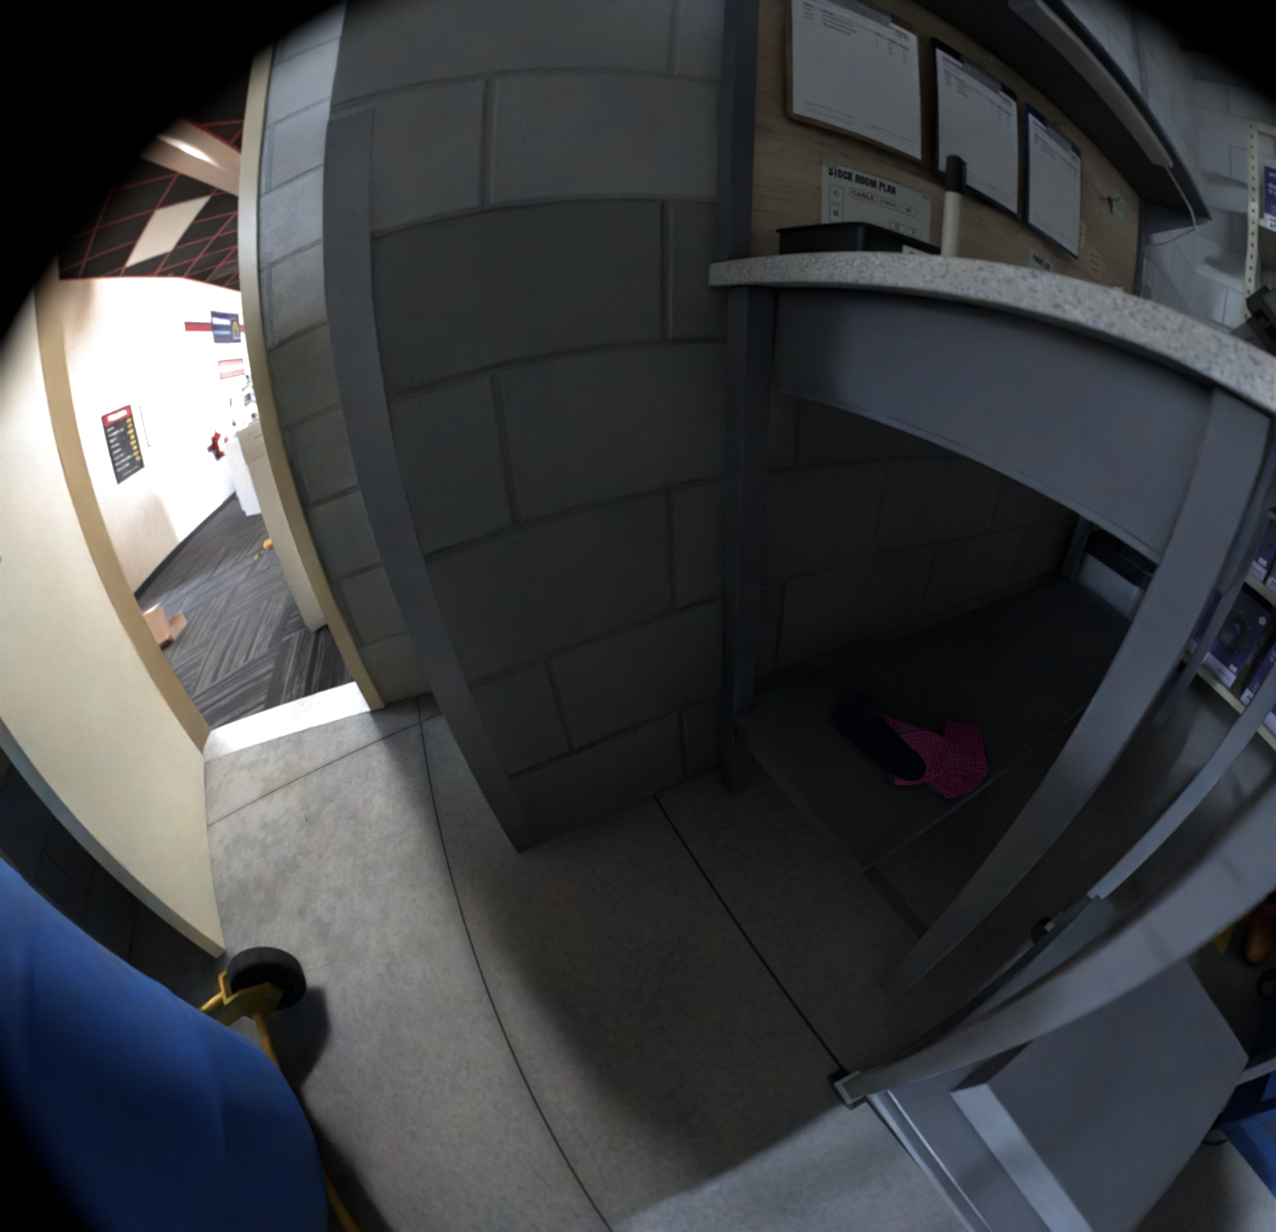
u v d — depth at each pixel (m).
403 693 1.208
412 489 0.446
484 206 0.258
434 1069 0.614
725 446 0.585
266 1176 0.234
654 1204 0.505
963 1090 0.432
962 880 0.910
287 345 0.495
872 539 0.898
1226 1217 0.251
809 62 0.174
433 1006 0.694
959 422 0.343
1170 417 0.191
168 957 0.568
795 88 0.208
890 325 0.342
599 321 0.428
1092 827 0.984
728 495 0.627
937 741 0.817
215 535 2.895
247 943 0.678
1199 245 0.612
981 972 0.776
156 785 0.633
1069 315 0.179
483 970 0.758
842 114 0.248
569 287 0.380
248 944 0.677
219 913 0.703
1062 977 0.195
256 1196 0.192
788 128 0.274
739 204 0.340
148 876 0.461
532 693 0.726
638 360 0.486
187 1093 0.198
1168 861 0.901
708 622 0.827
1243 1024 0.570
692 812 1.016
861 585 0.967
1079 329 0.198
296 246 0.338
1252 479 0.142
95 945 0.186
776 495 0.727
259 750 1.064
